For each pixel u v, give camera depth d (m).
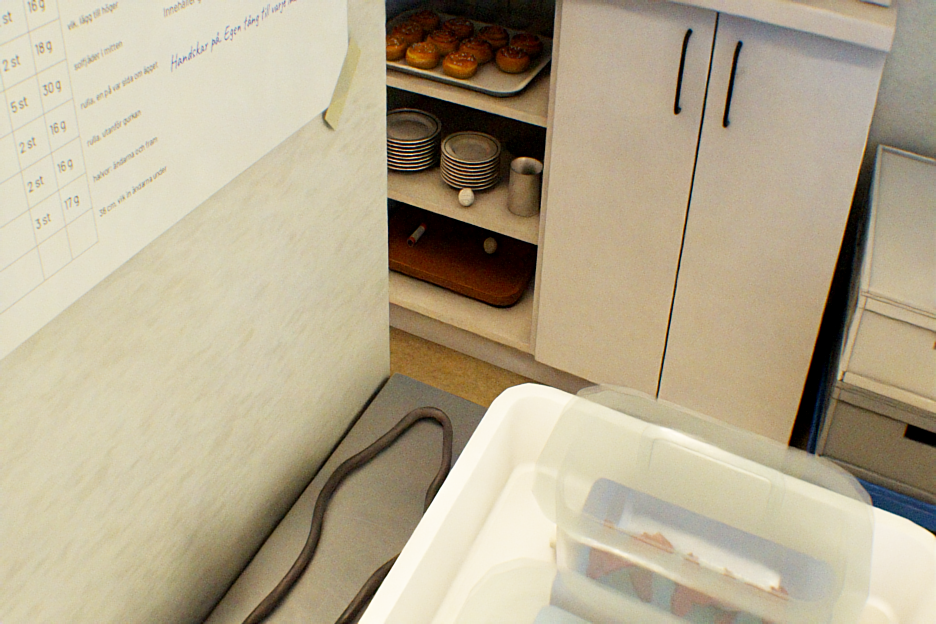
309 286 0.540
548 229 1.873
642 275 1.817
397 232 2.356
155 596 0.461
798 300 1.683
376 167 0.586
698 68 1.582
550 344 1.999
